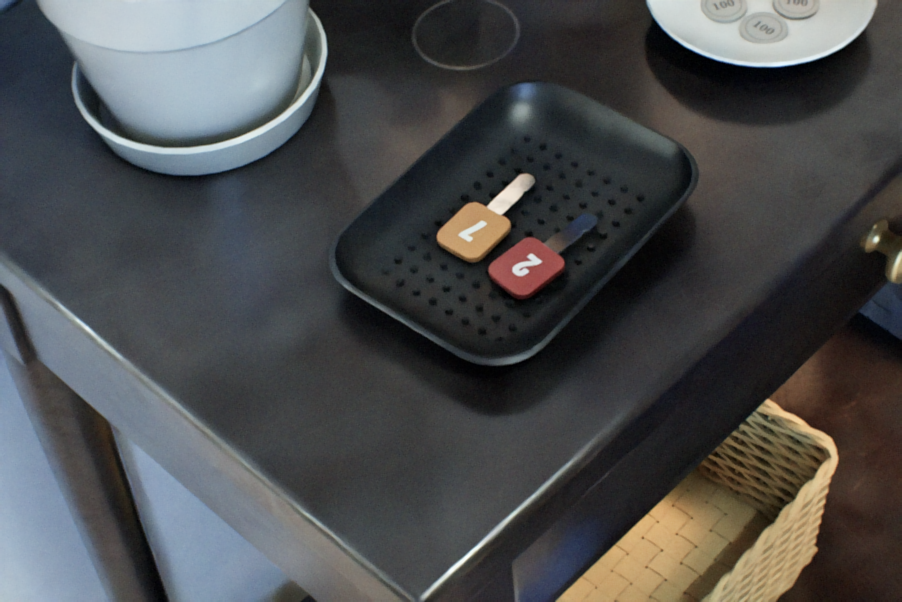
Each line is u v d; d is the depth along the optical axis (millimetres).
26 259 852
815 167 853
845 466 1494
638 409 777
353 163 875
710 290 812
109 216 865
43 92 922
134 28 794
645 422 786
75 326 829
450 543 740
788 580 1412
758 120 875
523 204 847
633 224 833
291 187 868
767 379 934
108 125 896
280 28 832
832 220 833
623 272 822
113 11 789
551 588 871
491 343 796
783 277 817
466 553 737
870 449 1502
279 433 780
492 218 836
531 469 759
